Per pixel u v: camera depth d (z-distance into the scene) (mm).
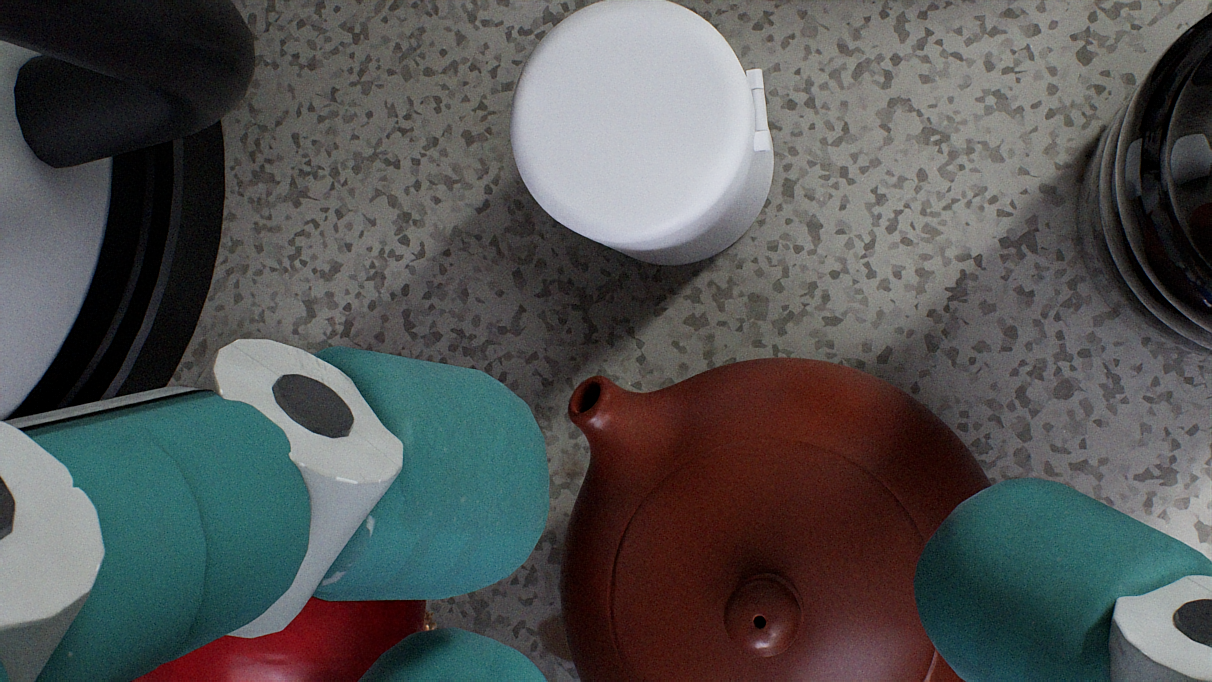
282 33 342
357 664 269
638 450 263
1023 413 302
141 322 322
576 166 267
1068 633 114
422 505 107
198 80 247
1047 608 116
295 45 342
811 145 314
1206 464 293
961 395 304
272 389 101
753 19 318
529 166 269
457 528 111
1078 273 300
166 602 82
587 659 268
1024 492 125
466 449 111
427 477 107
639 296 321
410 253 333
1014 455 302
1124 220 241
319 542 100
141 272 330
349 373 110
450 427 111
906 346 307
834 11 314
